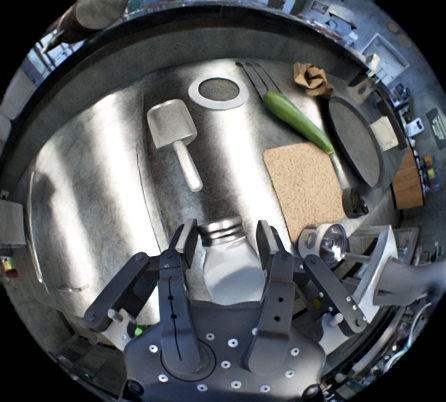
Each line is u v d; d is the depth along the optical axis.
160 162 0.229
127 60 0.194
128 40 0.138
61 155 0.192
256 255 0.098
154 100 0.254
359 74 0.270
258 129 0.263
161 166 0.228
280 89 0.303
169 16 0.103
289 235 0.227
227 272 0.091
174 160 0.232
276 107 0.242
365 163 0.296
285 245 0.225
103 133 0.218
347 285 0.872
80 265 0.155
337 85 0.389
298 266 0.068
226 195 0.231
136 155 0.212
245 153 0.249
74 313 0.116
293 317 0.947
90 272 0.157
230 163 0.242
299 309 1.002
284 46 0.277
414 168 0.822
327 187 0.255
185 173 0.200
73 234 0.165
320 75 0.264
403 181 1.160
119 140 0.219
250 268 0.091
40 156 0.179
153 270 0.066
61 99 0.140
